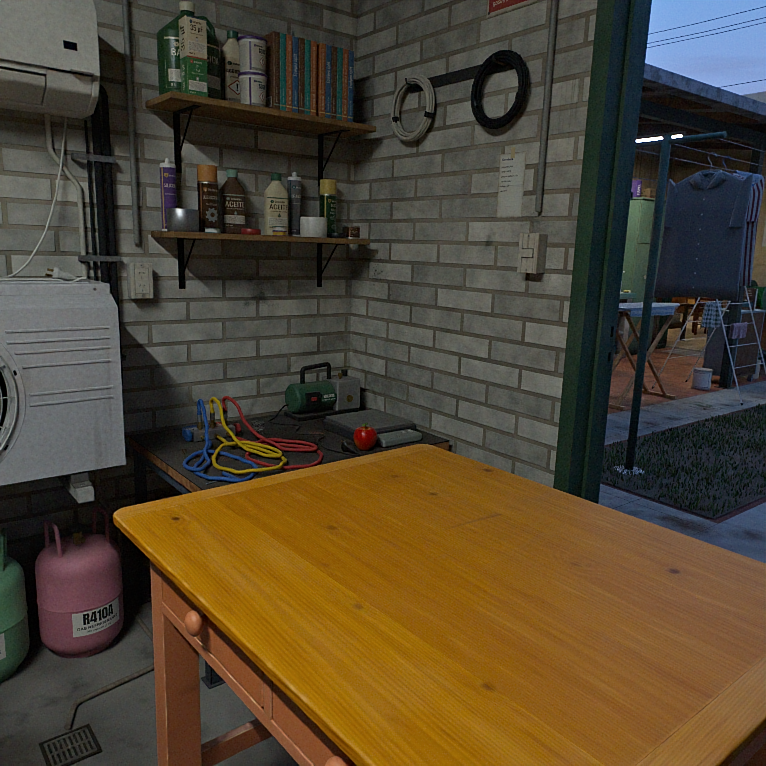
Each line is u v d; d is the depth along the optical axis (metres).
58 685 1.930
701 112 5.957
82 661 2.041
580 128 1.849
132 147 2.128
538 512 1.333
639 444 4.549
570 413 1.963
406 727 0.726
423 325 2.443
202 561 1.084
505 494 1.424
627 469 3.979
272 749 1.711
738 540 3.066
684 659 0.866
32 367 1.710
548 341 2.008
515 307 2.095
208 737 1.746
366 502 1.354
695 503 3.432
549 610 0.971
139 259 2.224
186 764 1.349
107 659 2.054
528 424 2.102
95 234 2.127
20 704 1.849
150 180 2.200
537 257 1.957
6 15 1.712
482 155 2.137
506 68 2.023
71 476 1.823
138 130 2.150
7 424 1.699
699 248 4.015
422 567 1.088
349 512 1.301
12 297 1.694
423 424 2.500
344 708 0.752
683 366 7.822
